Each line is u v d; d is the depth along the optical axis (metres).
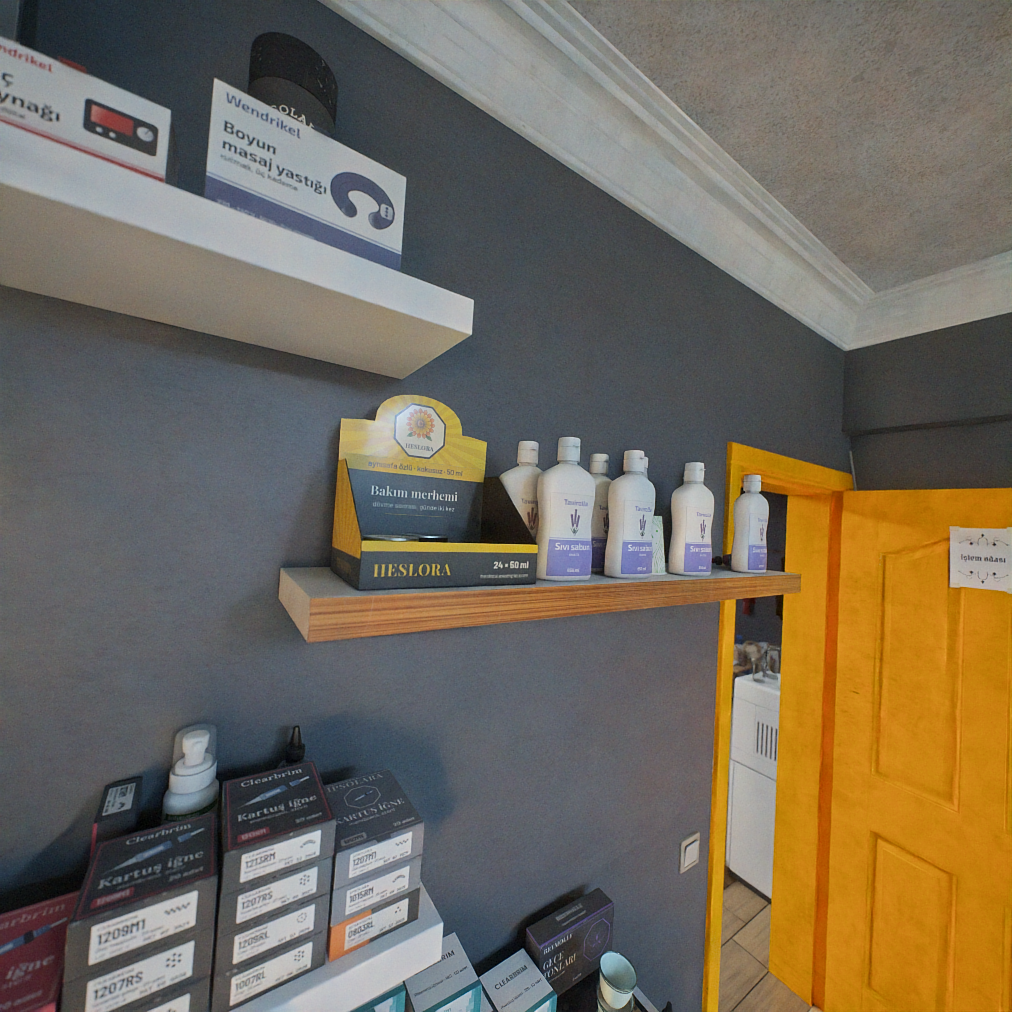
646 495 0.746
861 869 1.582
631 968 0.750
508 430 0.835
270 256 0.403
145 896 0.371
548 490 0.648
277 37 0.517
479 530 0.748
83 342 0.504
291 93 0.520
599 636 0.977
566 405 0.917
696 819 1.192
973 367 1.433
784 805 1.829
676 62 0.827
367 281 0.453
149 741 0.540
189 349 0.559
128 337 0.526
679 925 1.152
